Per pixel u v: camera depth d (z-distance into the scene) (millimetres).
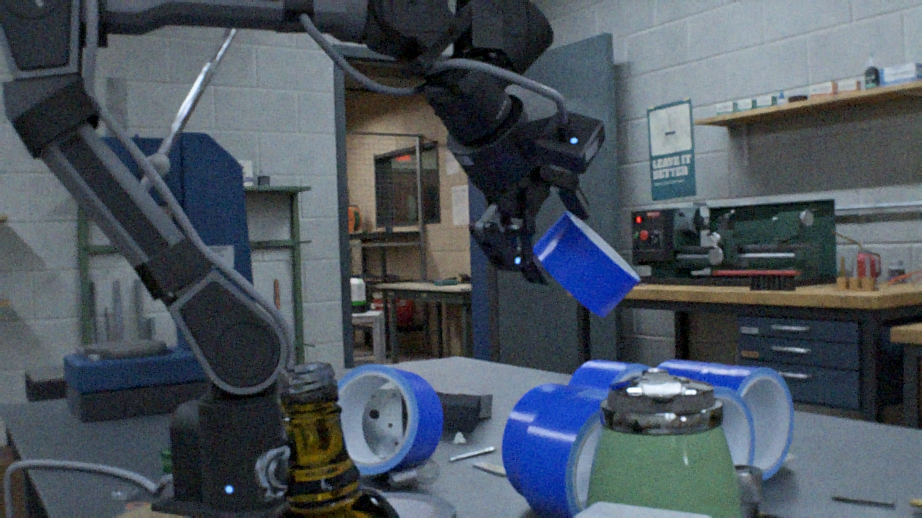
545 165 785
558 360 4386
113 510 709
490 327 4957
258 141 4085
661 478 488
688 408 498
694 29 3792
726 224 3256
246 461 632
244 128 4044
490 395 1067
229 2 632
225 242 1233
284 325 644
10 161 3501
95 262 3687
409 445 747
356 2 665
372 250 9791
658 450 492
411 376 785
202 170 1215
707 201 3781
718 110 3546
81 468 842
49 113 578
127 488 752
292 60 4170
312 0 654
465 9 720
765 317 2798
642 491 490
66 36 574
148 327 3808
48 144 588
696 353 3865
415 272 8986
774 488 713
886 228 3065
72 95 577
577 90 4186
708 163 3762
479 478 786
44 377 2233
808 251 3013
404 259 9166
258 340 625
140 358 1143
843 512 639
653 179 4045
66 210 3622
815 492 695
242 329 620
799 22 3333
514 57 714
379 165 9670
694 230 3468
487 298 5189
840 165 3213
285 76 4152
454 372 1461
